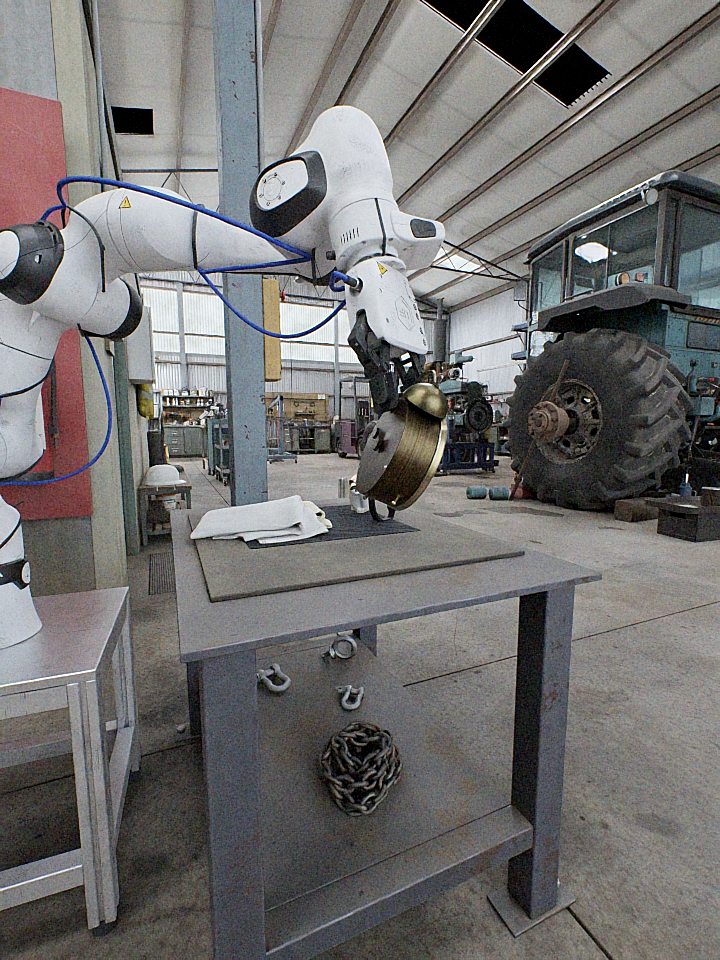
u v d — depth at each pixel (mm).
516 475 6636
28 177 1518
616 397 3950
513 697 1380
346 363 14841
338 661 1251
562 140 7755
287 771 851
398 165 9194
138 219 599
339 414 12278
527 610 719
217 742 495
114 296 711
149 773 1080
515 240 11042
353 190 502
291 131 8643
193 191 10102
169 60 6363
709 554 2919
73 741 685
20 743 987
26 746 978
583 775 1071
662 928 744
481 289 14108
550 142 7679
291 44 6522
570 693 1400
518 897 774
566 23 5873
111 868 728
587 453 4294
